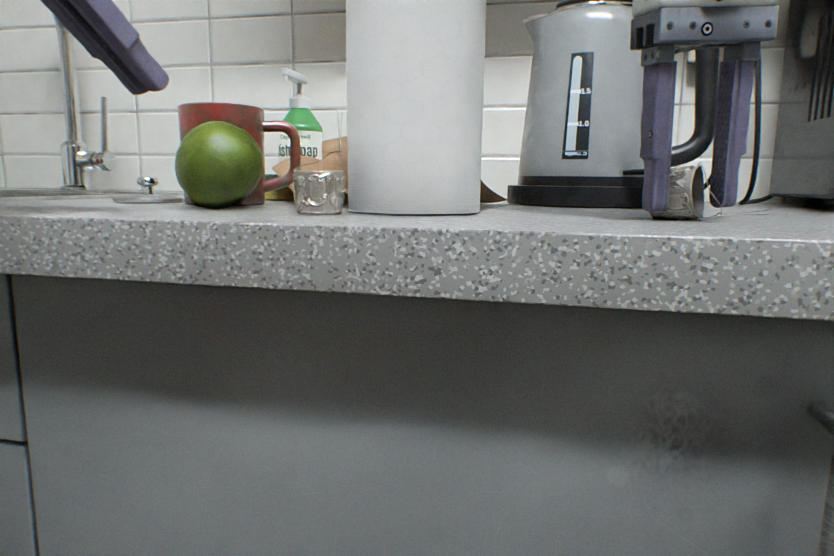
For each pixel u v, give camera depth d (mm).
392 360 385
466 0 425
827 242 283
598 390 359
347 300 386
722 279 296
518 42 876
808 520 344
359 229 334
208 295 408
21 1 1048
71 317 436
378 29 422
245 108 553
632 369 352
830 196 601
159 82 426
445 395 381
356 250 336
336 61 940
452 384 379
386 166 435
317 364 398
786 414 337
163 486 442
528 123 667
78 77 1047
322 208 429
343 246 338
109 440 446
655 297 304
